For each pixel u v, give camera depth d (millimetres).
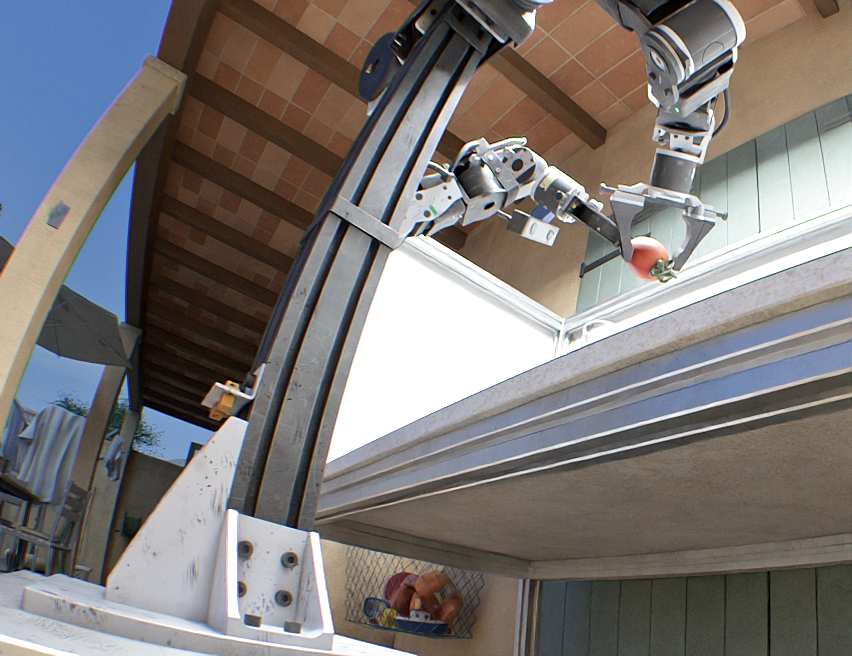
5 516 3117
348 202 345
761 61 1846
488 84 2063
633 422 343
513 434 436
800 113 1608
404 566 2187
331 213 334
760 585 1143
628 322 1502
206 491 239
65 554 2230
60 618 118
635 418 343
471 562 1182
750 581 1160
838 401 303
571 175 2414
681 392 328
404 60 494
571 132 2361
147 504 4959
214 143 2039
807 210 1411
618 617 1342
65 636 101
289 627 234
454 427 475
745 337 313
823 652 1012
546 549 1130
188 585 218
